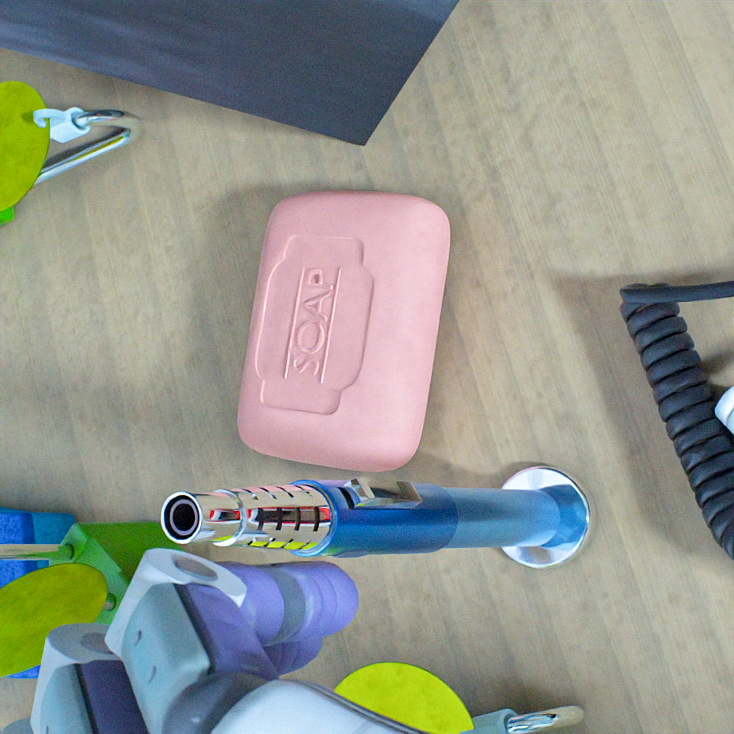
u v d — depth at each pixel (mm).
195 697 165
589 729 438
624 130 449
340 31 466
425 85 494
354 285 469
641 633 431
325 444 471
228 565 208
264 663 177
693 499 426
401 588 482
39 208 602
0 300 611
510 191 471
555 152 463
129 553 517
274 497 356
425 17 484
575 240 456
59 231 593
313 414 472
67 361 583
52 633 211
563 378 454
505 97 475
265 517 350
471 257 478
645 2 448
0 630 464
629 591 435
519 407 463
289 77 465
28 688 582
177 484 543
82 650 208
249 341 495
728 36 431
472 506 411
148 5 414
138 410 558
